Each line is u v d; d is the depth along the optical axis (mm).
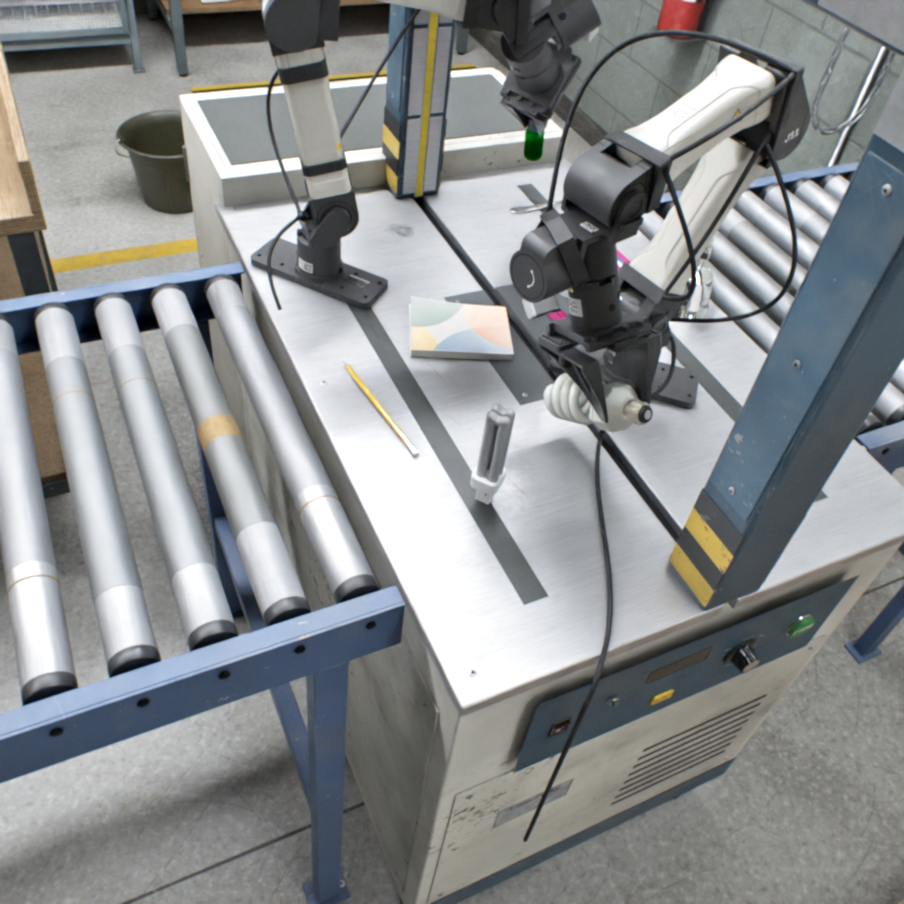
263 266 1252
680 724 1223
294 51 983
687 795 1676
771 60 880
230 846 1520
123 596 855
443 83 1321
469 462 1034
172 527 921
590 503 1009
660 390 1075
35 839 1493
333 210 1148
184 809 1555
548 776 1120
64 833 1505
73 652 1744
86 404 1037
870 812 1693
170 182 2778
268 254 1170
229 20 4071
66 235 2733
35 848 1483
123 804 1549
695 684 1081
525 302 1020
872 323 642
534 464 1043
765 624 1035
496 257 1348
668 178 849
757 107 865
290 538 1513
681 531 1000
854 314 644
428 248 1345
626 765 1250
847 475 1090
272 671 870
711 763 1481
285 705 1358
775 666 1229
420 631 877
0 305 1152
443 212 1424
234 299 1204
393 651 1030
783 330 712
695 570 907
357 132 1477
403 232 1369
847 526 1028
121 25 3516
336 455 1027
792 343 707
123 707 799
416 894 1260
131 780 1580
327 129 1081
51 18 3489
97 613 855
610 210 848
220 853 1510
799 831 1651
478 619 881
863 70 2349
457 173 1514
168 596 1858
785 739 1783
